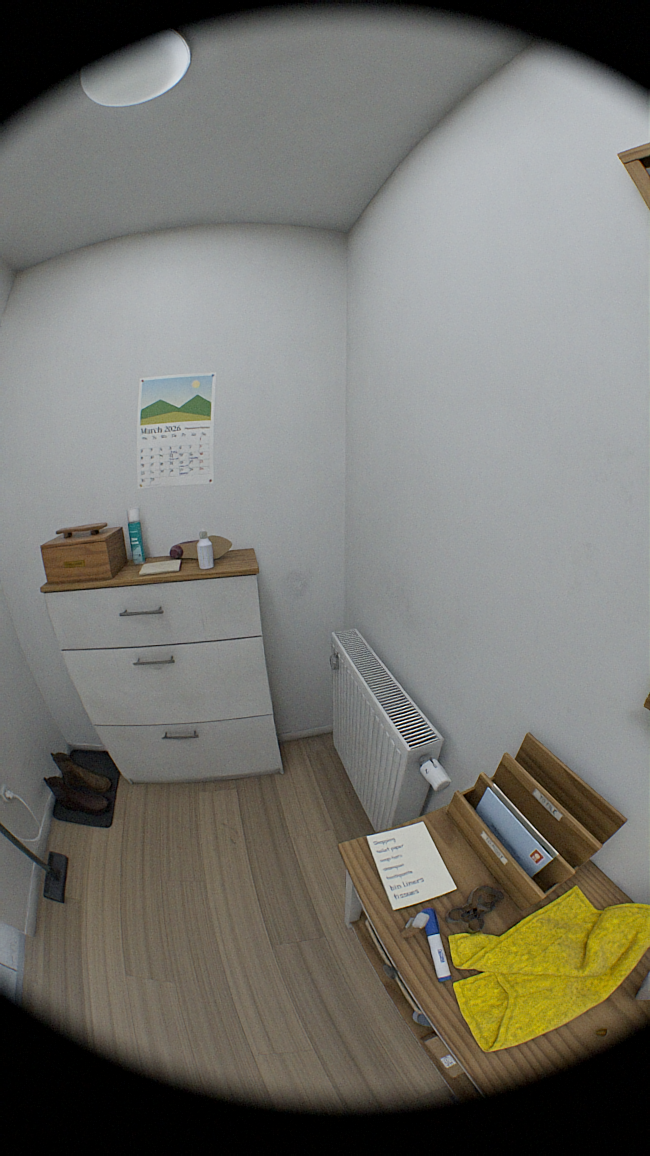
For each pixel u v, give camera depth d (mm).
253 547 1251
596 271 224
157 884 632
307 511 1284
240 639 1068
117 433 951
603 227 166
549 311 334
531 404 426
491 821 351
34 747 828
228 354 1011
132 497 1038
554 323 334
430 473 732
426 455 738
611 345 260
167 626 969
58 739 1063
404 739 721
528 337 391
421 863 341
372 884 315
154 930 418
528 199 244
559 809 301
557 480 407
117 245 652
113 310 779
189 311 901
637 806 225
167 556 1127
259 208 731
